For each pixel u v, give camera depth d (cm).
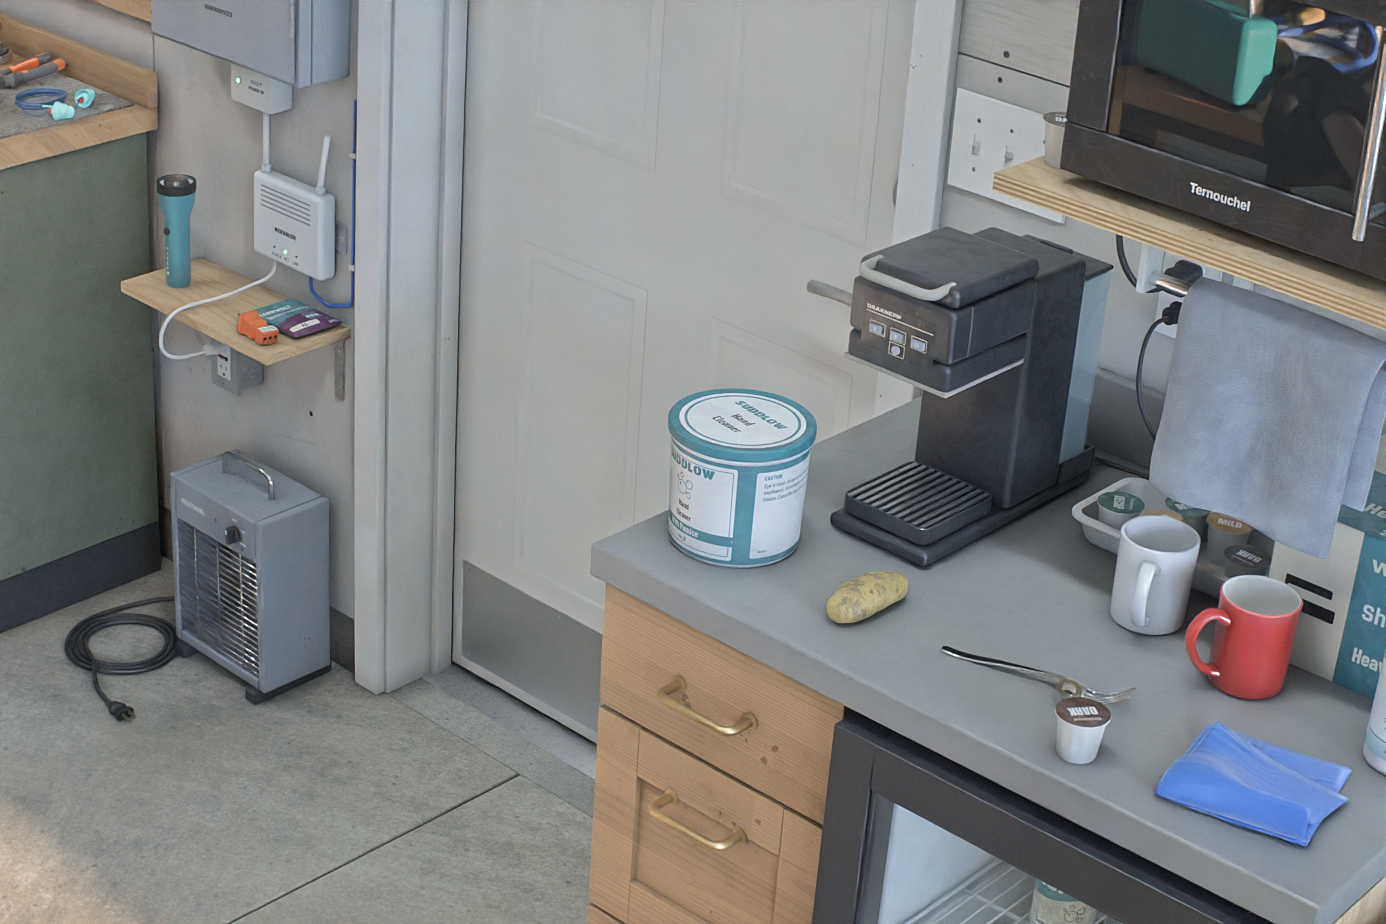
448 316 362.9
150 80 375.1
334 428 373.2
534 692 379.6
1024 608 235.3
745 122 312.9
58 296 377.7
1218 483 219.5
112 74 381.5
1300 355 209.6
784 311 318.3
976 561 243.6
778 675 231.4
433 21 340.4
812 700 229.1
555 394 354.4
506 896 337.7
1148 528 234.5
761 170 313.2
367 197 347.7
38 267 372.6
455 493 378.6
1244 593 224.6
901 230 280.5
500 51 341.4
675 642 240.3
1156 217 211.5
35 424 383.1
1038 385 245.2
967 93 269.5
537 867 344.6
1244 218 205.1
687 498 237.9
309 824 350.2
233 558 390.2
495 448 368.4
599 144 332.7
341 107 348.8
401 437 366.2
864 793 223.7
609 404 347.0
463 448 373.9
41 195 368.1
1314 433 210.7
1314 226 200.4
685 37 315.9
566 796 361.6
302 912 330.9
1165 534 234.5
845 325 311.6
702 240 324.9
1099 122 212.7
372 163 344.6
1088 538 248.0
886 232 302.1
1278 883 195.1
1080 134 214.5
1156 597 229.4
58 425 386.9
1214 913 199.5
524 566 371.7
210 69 368.7
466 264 360.4
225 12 344.4
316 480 380.7
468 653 388.5
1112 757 211.6
